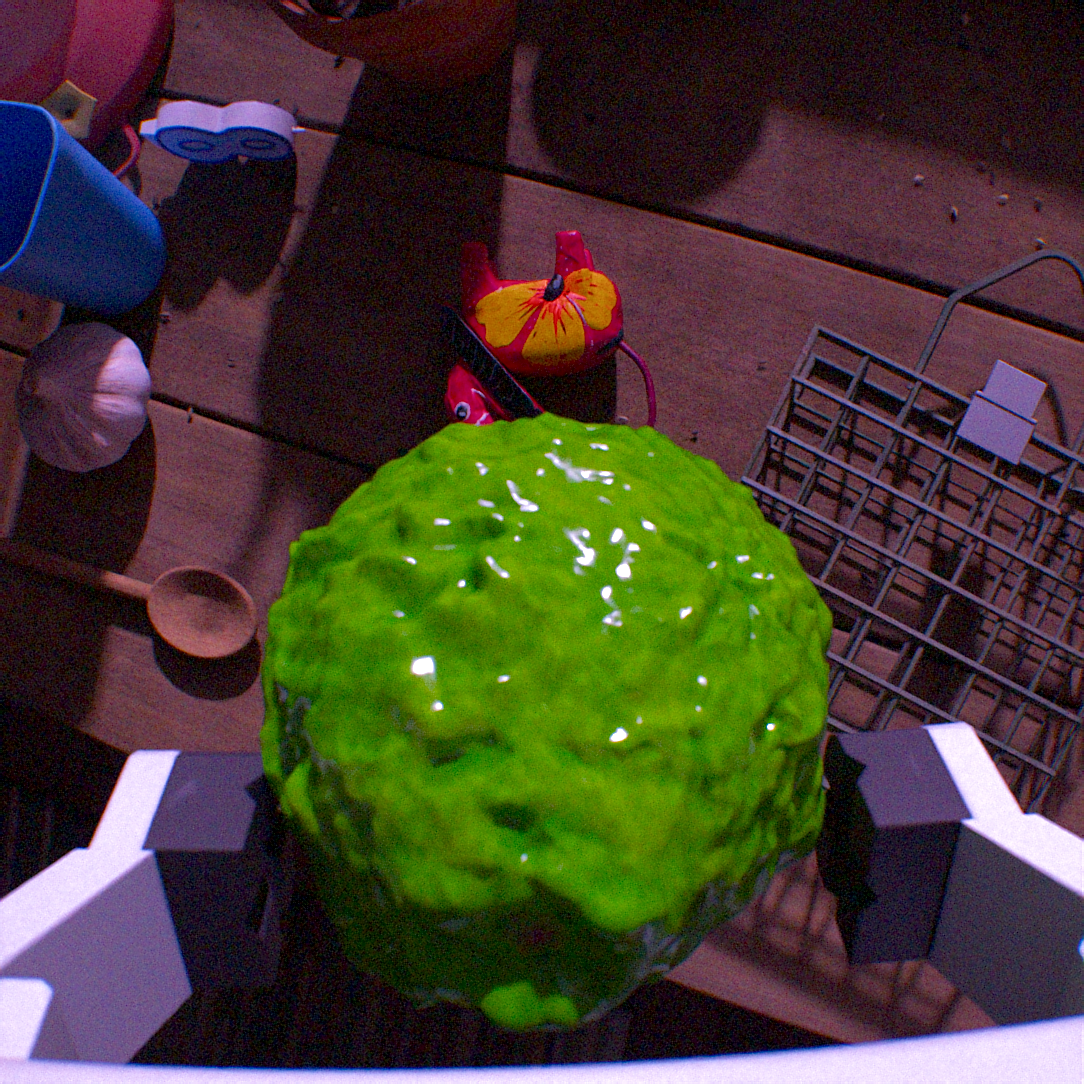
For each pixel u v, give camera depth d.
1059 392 0.391
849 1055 0.067
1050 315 0.393
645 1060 1.191
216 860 0.097
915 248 0.404
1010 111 0.399
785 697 0.097
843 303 0.408
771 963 0.400
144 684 0.454
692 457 0.112
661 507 0.098
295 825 0.101
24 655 0.466
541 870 0.084
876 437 0.403
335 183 0.450
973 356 0.398
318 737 0.092
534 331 0.399
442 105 0.443
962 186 0.402
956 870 0.101
